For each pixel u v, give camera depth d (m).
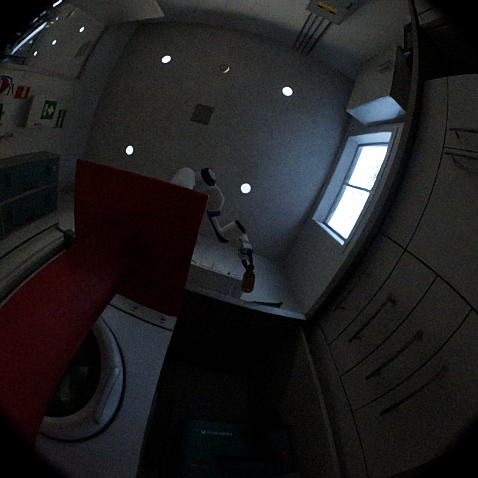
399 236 0.413
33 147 0.847
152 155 1.974
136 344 0.388
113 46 1.003
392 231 0.447
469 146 0.140
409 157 0.400
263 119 1.833
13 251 0.611
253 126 1.870
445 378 0.098
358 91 1.132
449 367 0.105
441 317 0.194
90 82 1.159
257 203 2.254
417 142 0.355
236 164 2.058
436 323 0.201
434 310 0.222
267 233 2.418
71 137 1.431
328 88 1.607
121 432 0.149
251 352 0.765
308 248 2.057
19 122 0.464
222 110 1.784
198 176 0.869
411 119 0.341
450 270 0.210
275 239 2.454
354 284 0.504
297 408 0.417
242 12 0.881
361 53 0.906
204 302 0.620
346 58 1.134
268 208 2.280
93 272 0.200
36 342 0.071
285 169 2.080
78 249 0.202
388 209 0.480
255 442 0.271
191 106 1.746
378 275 0.456
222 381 0.816
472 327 0.096
